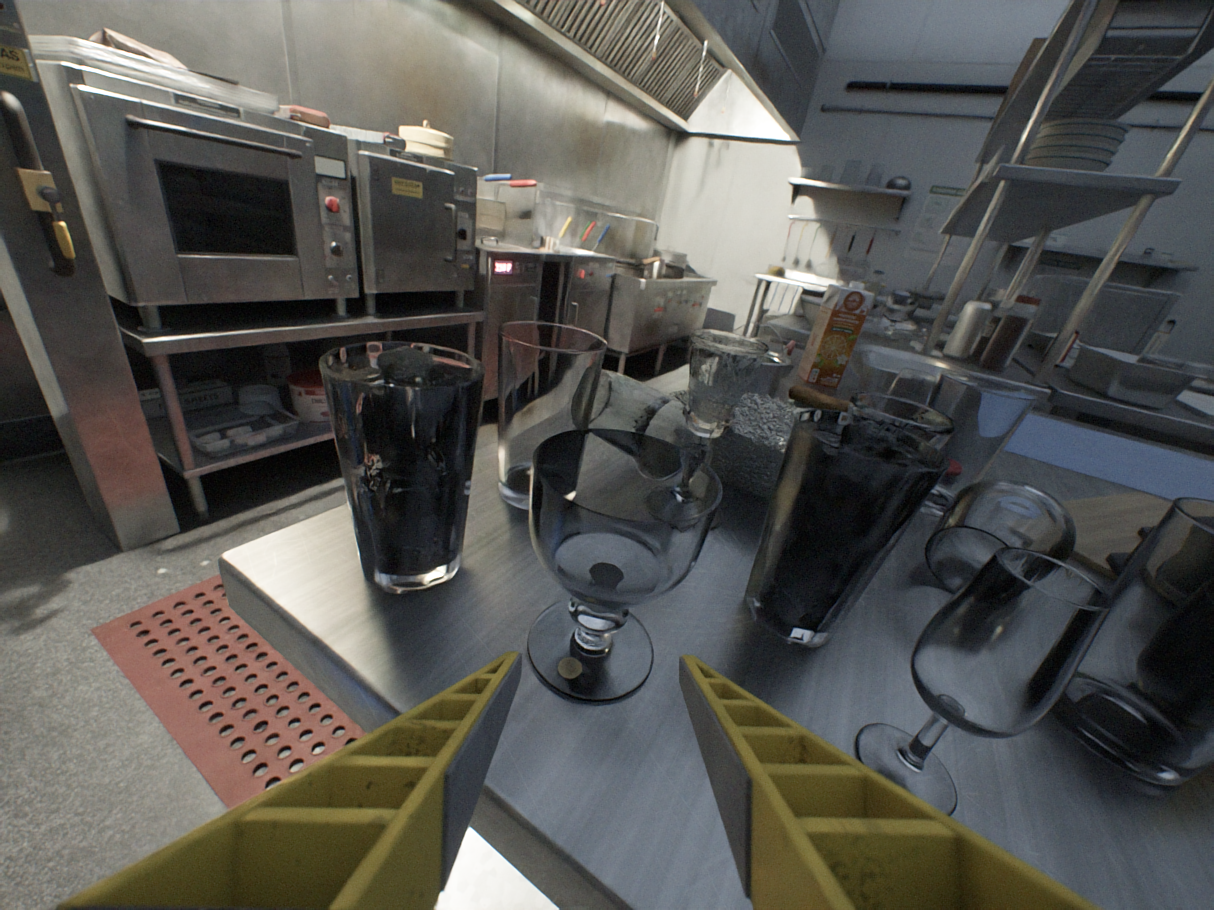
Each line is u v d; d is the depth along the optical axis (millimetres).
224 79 1293
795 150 4305
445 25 2421
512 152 3078
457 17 2458
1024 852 228
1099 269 1102
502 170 3062
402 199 1735
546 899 665
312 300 1931
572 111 3403
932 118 3774
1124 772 277
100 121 1070
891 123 3910
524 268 2417
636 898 189
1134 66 1110
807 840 67
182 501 1643
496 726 122
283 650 298
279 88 1943
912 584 412
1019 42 3414
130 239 1179
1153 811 258
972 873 67
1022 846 231
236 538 1526
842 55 3932
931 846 69
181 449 1450
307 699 1089
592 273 2937
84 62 1087
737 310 5013
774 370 806
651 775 232
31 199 988
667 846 206
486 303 2295
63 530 1438
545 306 2932
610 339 3373
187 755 959
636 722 256
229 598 322
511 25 2688
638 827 211
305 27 1943
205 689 1073
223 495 1707
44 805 854
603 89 3596
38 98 986
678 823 215
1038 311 2140
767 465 485
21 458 1697
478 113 2764
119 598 1259
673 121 4275
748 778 85
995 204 1152
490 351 2427
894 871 69
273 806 72
